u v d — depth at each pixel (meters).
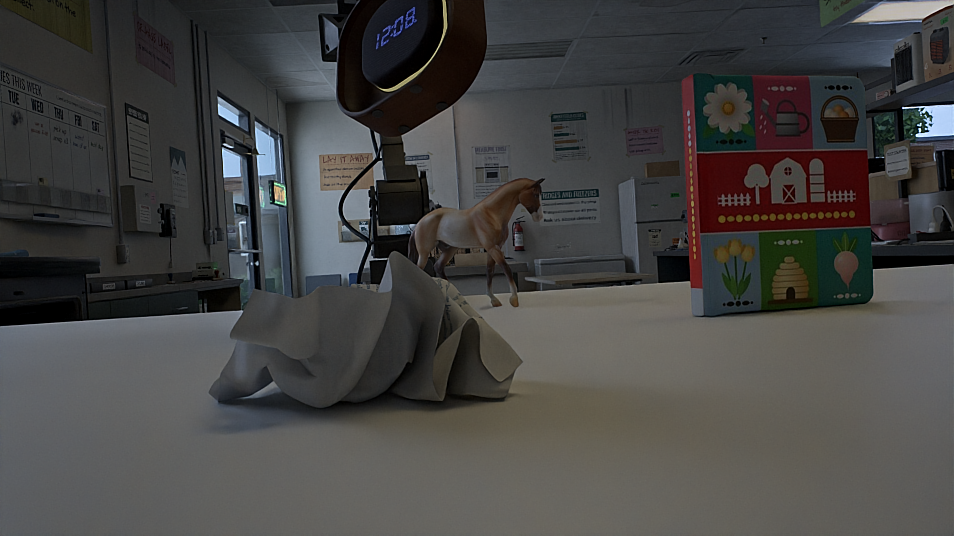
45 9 3.499
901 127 3.691
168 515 0.198
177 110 5.126
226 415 0.330
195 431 0.301
